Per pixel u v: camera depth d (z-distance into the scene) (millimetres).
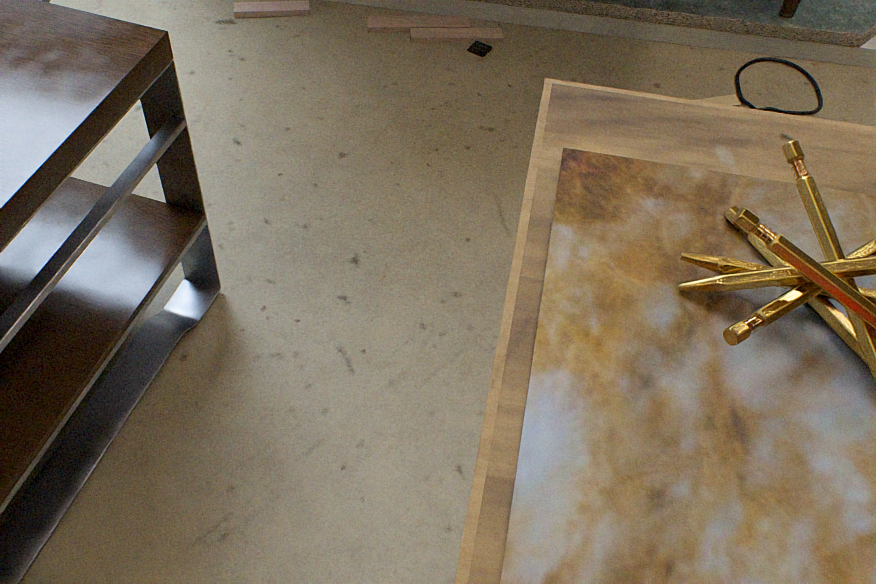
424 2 1825
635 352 406
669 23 1777
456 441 1184
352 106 1633
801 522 355
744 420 385
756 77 1749
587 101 531
